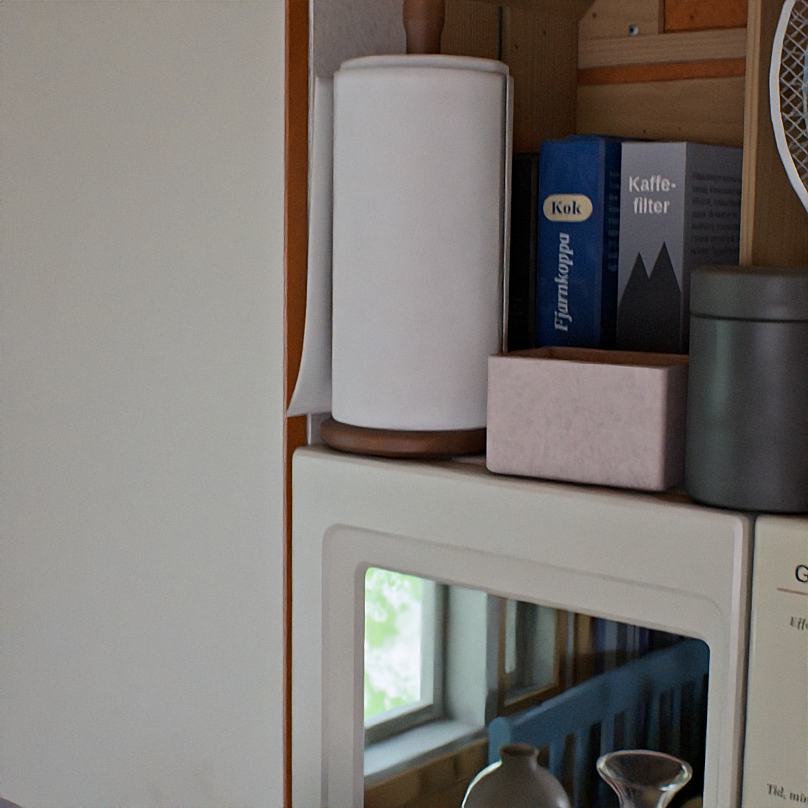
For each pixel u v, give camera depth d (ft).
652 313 3.096
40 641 3.887
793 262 2.977
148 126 3.423
